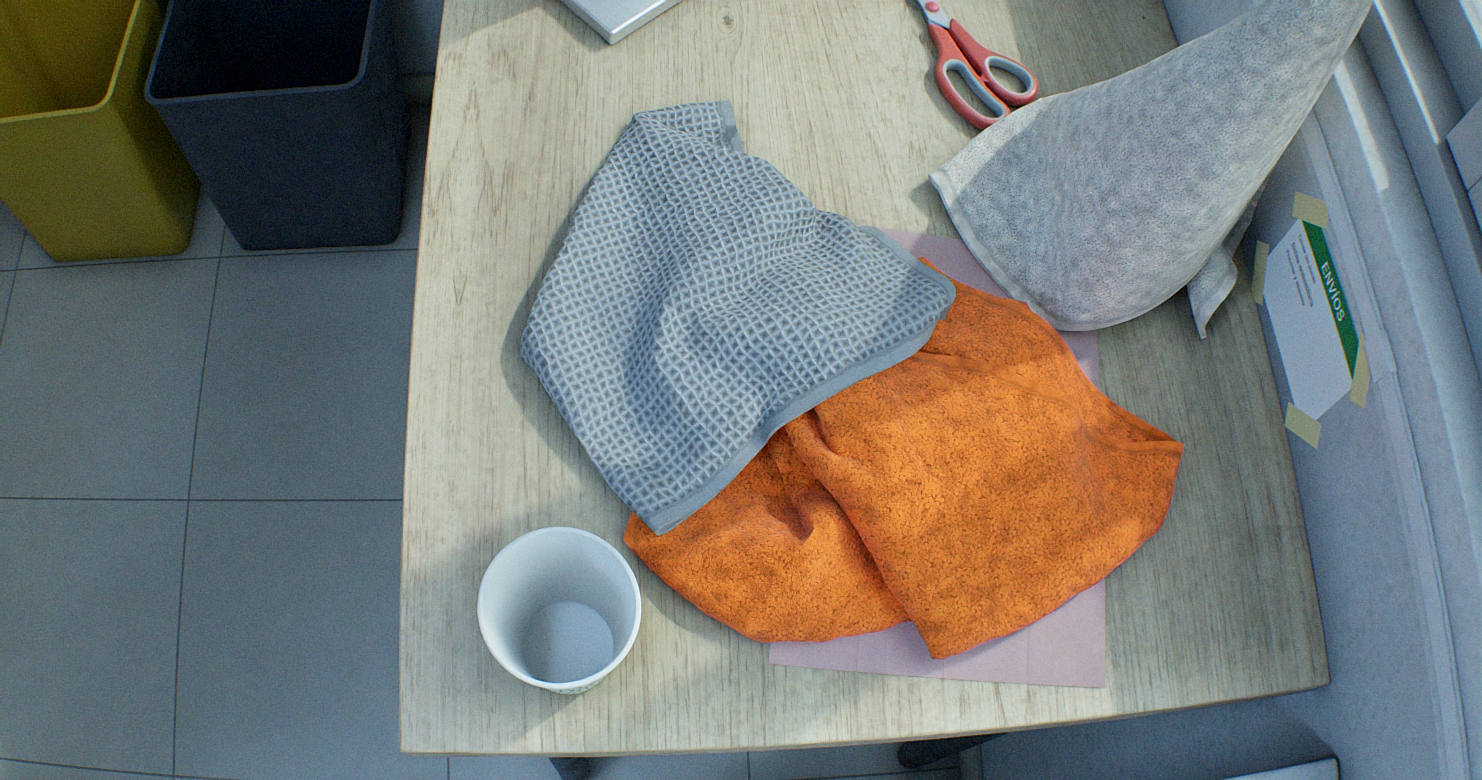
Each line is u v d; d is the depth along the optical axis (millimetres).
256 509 1546
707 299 697
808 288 696
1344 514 670
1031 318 713
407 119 1771
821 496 670
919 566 641
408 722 622
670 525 667
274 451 1582
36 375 1587
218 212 1723
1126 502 685
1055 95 801
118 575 1486
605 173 755
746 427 675
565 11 824
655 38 820
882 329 681
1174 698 663
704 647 654
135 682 1431
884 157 796
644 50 815
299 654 1475
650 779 1458
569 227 732
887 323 684
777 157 787
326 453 1588
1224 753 815
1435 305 594
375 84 1454
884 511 639
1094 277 697
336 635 1491
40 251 1670
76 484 1529
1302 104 570
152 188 1516
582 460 691
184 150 1421
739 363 681
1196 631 681
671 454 683
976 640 645
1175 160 610
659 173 749
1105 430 718
